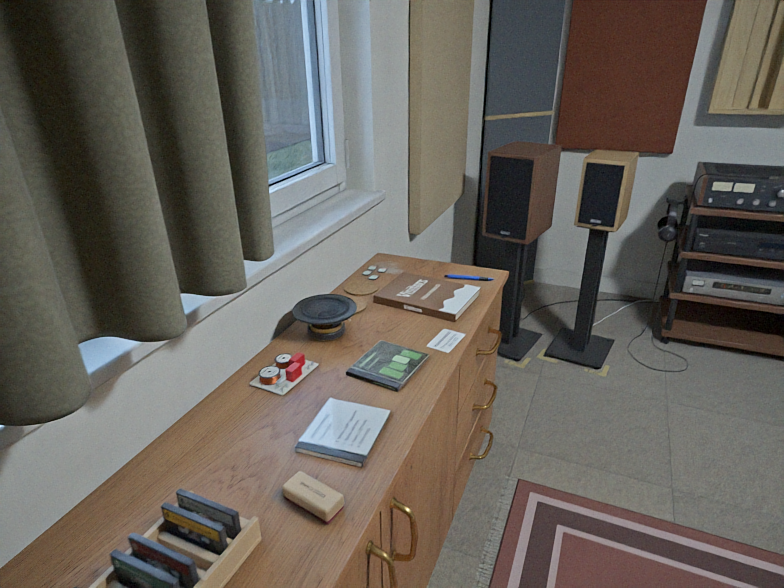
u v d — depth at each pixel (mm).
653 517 1691
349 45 1515
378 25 1516
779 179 2221
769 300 2363
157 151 770
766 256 2299
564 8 2629
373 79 1540
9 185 504
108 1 578
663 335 2591
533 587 1484
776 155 2569
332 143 1546
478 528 1664
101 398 848
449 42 1946
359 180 1673
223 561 682
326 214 1466
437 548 1315
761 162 2602
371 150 1617
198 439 943
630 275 3049
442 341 1224
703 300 2457
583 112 2763
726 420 2107
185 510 713
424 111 1823
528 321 2830
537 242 3179
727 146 2628
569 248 3121
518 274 2495
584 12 2591
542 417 2131
